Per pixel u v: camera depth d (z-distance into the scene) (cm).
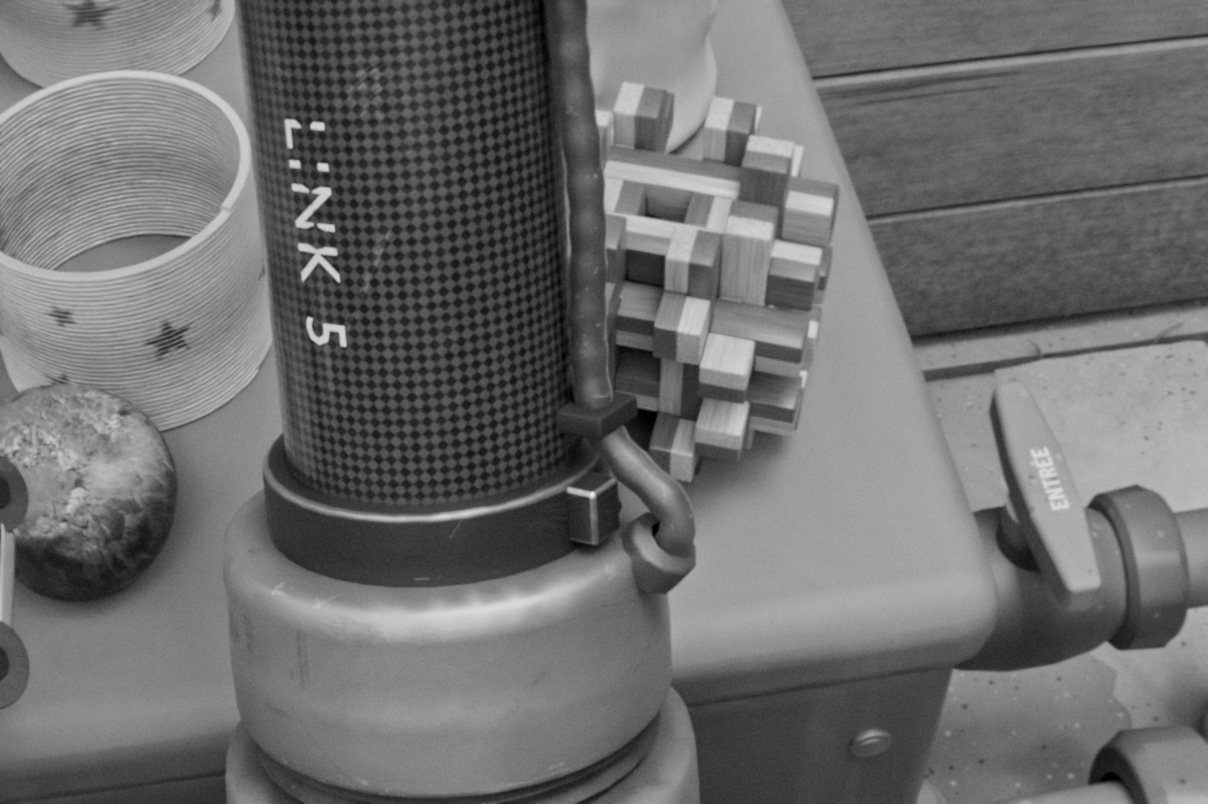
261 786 38.7
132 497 47.7
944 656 48.3
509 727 35.3
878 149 127.7
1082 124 127.4
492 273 33.7
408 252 33.4
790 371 46.0
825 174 55.2
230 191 53.0
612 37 51.9
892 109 125.2
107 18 57.0
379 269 33.6
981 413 140.0
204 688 48.0
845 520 48.8
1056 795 72.5
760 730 51.2
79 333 49.4
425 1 31.8
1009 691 127.7
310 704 36.0
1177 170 131.4
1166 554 102.5
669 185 47.1
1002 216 133.4
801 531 48.7
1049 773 124.2
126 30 57.5
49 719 47.9
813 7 118.5
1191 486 134.5
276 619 35.9
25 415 48.3
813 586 47.9
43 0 56.7
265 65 33.2
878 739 51.9
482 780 35.7
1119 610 103.7
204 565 49.8
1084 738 125.3
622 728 36.5
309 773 36.8
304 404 35.5
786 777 53.2
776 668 48.0
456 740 35.3
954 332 144.1
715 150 47.1
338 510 35.3
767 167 45.8
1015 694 127.5
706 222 46.3
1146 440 137.0
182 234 55.8
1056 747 125.2
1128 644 105.0
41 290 48.5
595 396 35.3
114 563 48.0
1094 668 128.0
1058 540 97.5
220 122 51.1
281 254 34.6
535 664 35.1
